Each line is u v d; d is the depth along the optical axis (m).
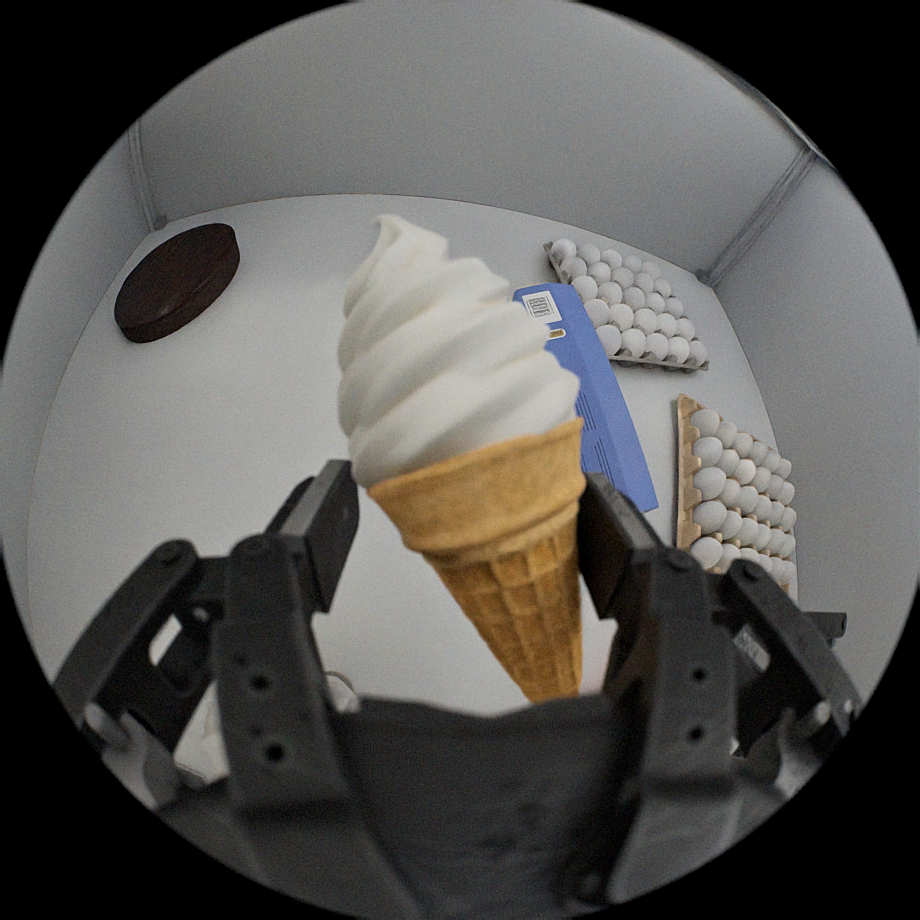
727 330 0.632
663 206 0.530
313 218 0.498
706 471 0.393
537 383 0.068
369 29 0.178
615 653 0.061
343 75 0.275
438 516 0.071
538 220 0.606
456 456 0.065
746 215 0.467
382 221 0.090
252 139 0.355
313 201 0.519
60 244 0.149
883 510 0.237
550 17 0.151
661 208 0.537
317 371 0.392
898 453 0.204
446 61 0.275
